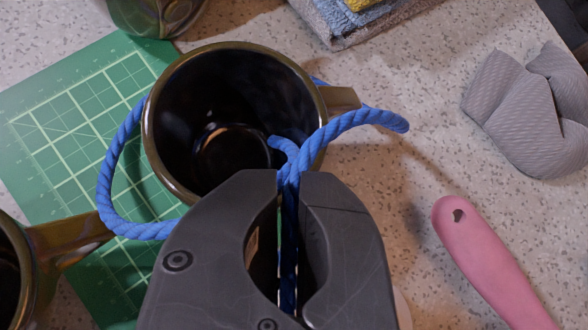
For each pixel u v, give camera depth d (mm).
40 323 205
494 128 305
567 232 312
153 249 266
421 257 292
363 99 314
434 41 335
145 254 265
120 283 259
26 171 267
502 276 259
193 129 269
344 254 127
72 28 296
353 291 116
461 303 288
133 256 264
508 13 351
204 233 134
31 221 260
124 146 279
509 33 346
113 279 259
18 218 263
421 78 325
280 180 207
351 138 306
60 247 207
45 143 272
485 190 311
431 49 332
